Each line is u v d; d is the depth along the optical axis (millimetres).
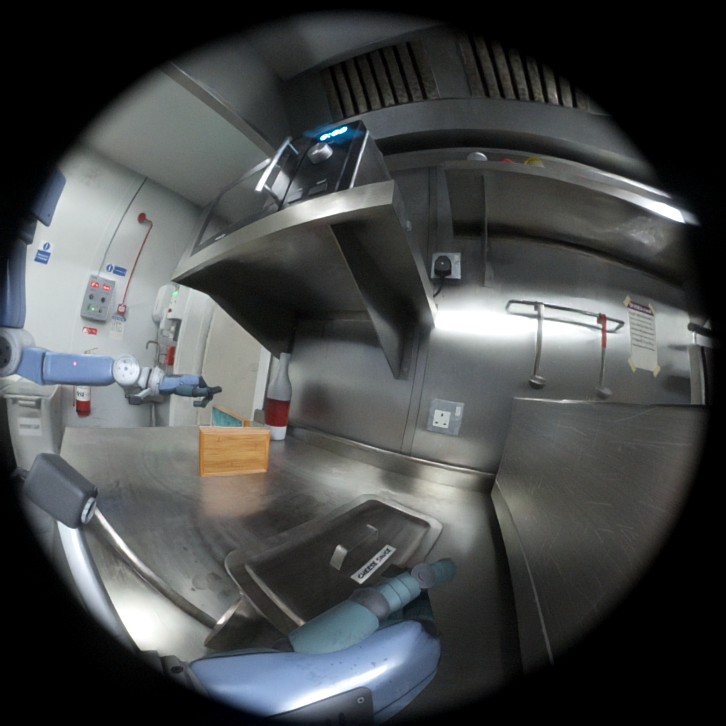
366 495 401
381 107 495
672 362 193
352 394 682
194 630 63
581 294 397
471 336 545
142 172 918
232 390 1744
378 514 346
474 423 519
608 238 279
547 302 451
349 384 691
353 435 666
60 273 598
